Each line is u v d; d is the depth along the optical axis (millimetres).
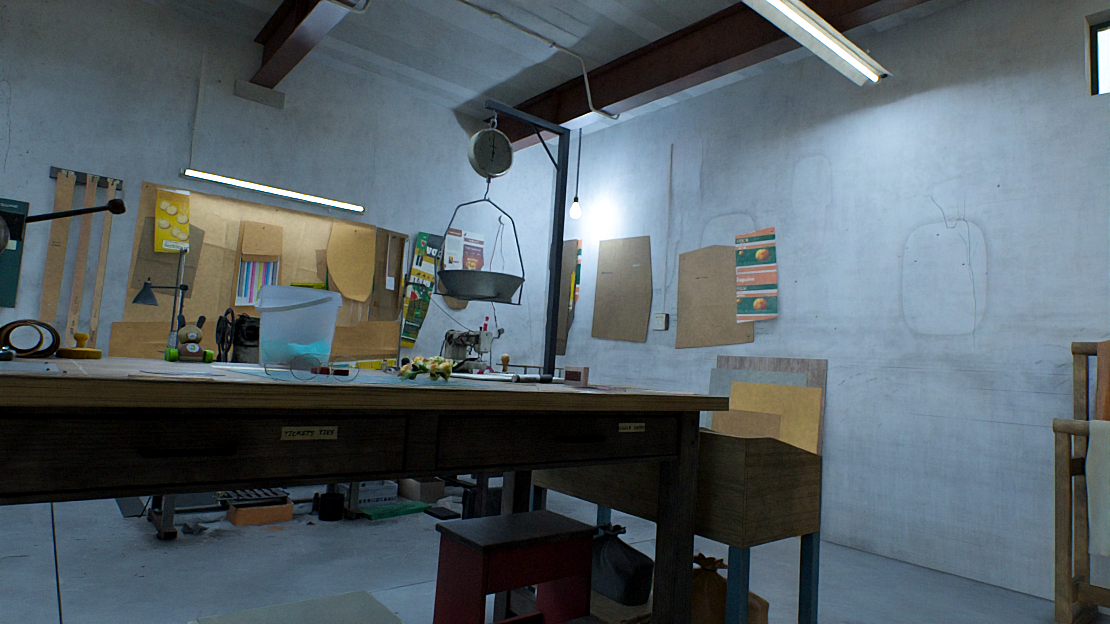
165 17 3982
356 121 4773
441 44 4214
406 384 1104
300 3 3584
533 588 2193
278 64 3959
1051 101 3012
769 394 3957
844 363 3652
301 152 4505
